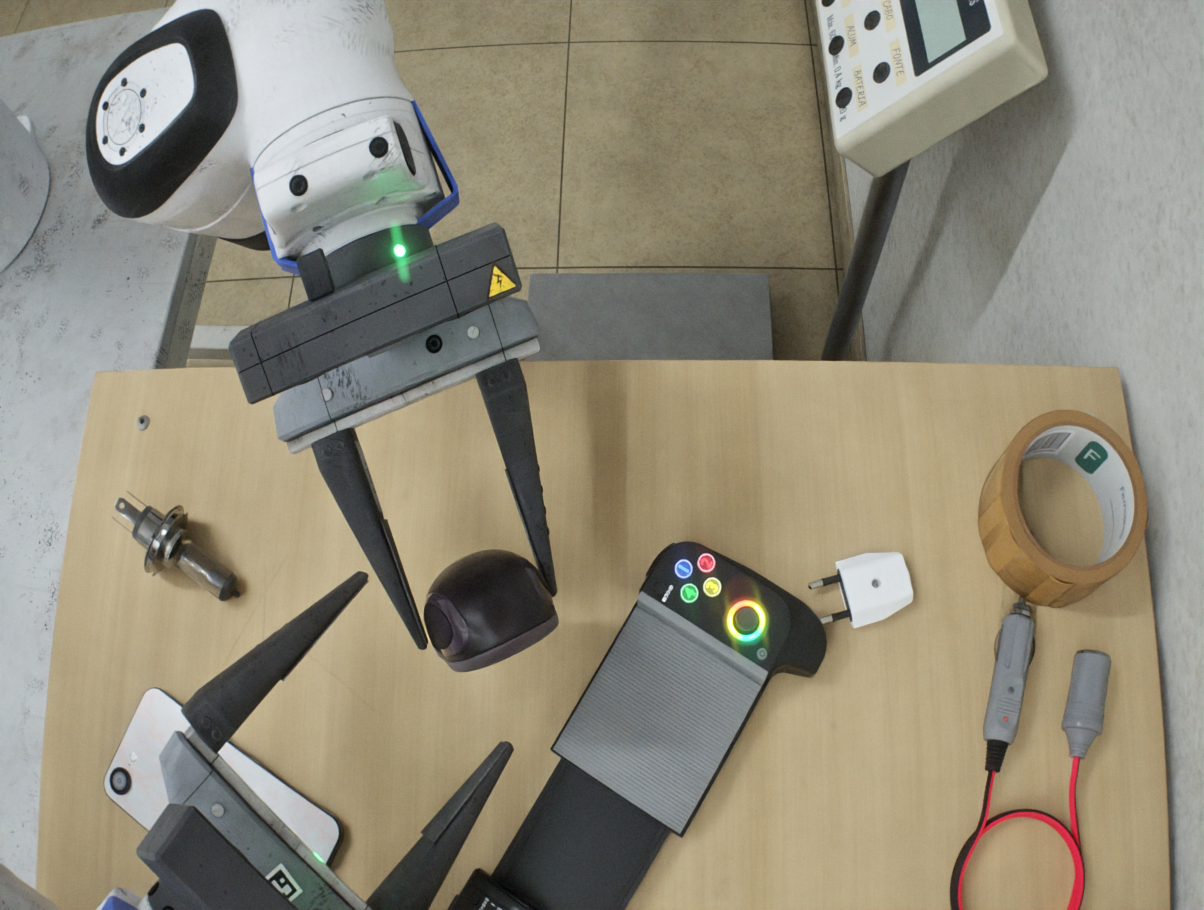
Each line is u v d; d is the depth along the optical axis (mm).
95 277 707
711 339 1489
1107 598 552
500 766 468
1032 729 527
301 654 420
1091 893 493
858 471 582
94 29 806
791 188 1661
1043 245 761
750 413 596
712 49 1771
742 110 1720
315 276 405
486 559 454
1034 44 630
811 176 1669
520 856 502
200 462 592
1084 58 648
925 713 533
